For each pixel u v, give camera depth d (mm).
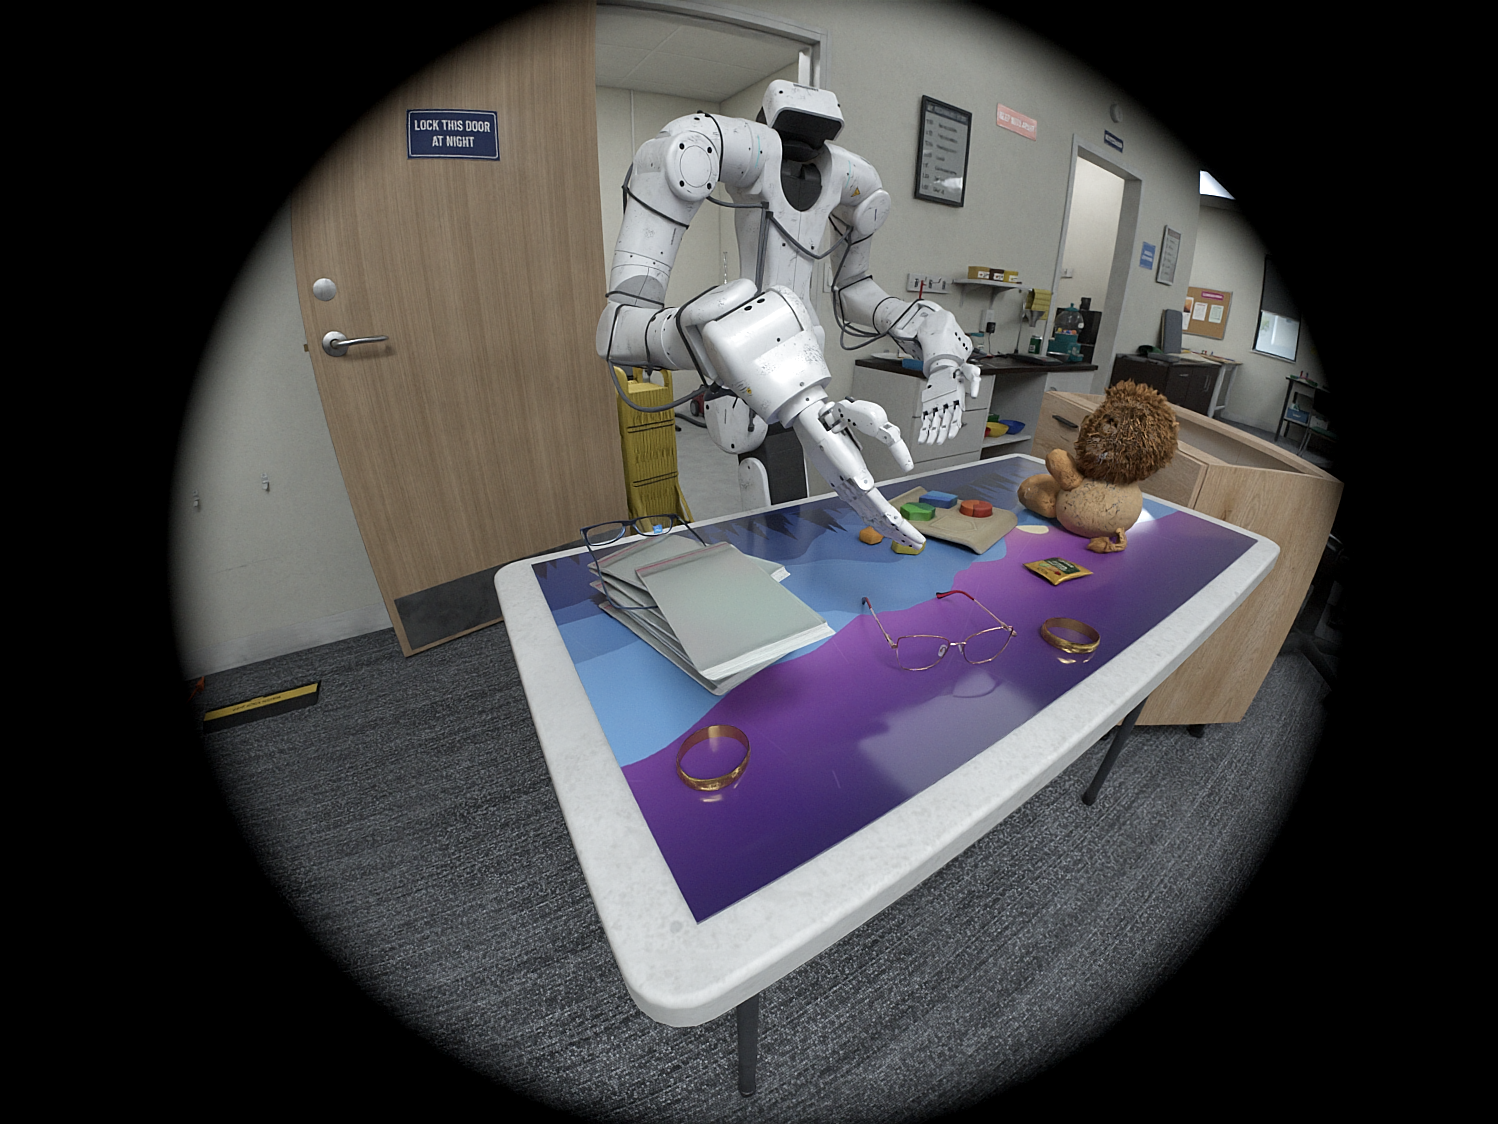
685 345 592
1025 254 2732
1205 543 804
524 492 1722
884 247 2244
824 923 305
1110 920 918
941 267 2459
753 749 426
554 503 1812
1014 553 758
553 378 1655
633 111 3739
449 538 1597
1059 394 1603
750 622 393
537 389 1631
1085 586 673
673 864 335
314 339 1164
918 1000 818
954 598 643
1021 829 1128
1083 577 695
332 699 1436
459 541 1623
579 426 1777
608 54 2977
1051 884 1003
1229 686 1205
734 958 284
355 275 1177
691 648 372
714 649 367
